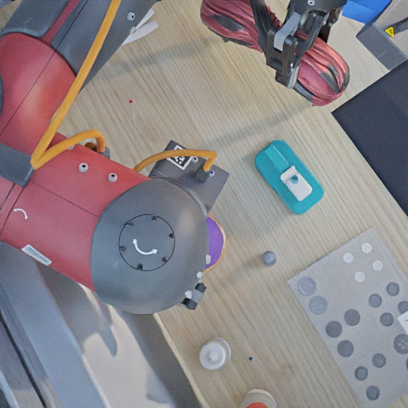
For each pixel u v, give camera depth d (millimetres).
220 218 990
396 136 1014
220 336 956
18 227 580
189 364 948
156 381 946
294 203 980
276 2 1059
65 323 653
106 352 789
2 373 569
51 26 639
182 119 1020
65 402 637
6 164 575
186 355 950
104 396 640
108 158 623
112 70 1036
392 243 982
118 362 814
